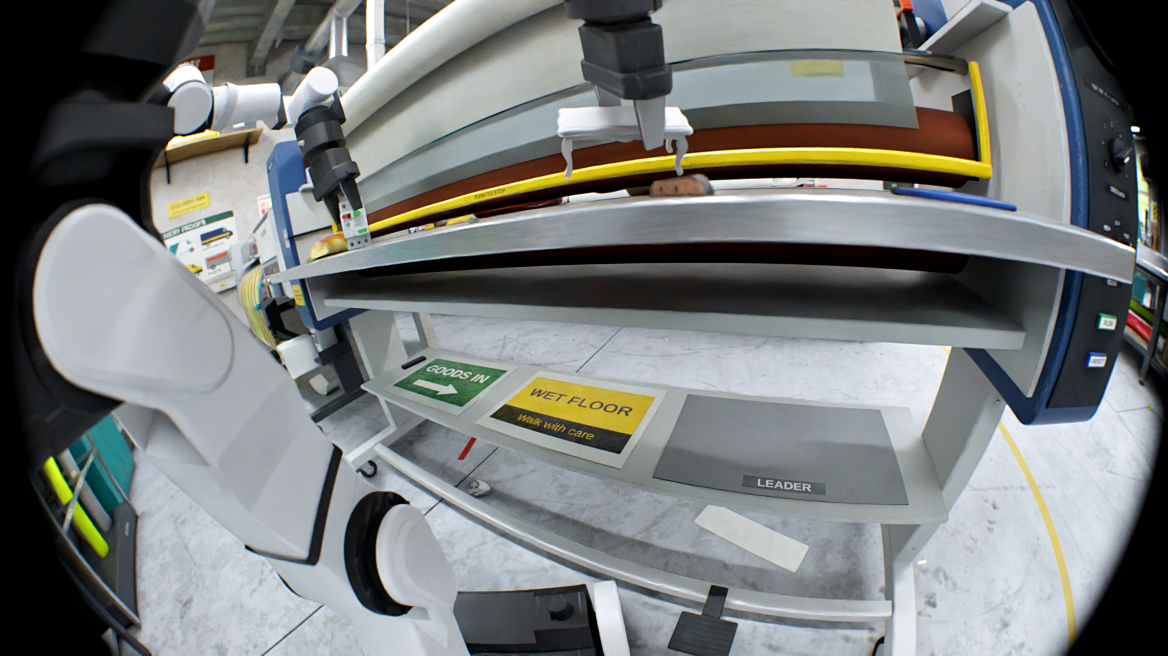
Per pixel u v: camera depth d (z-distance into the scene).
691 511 0.917
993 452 0.634
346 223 0.492
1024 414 0.168
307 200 0.853
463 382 1.066
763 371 1.579
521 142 2.260
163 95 0.133
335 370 1.535
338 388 1.991
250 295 1.472
